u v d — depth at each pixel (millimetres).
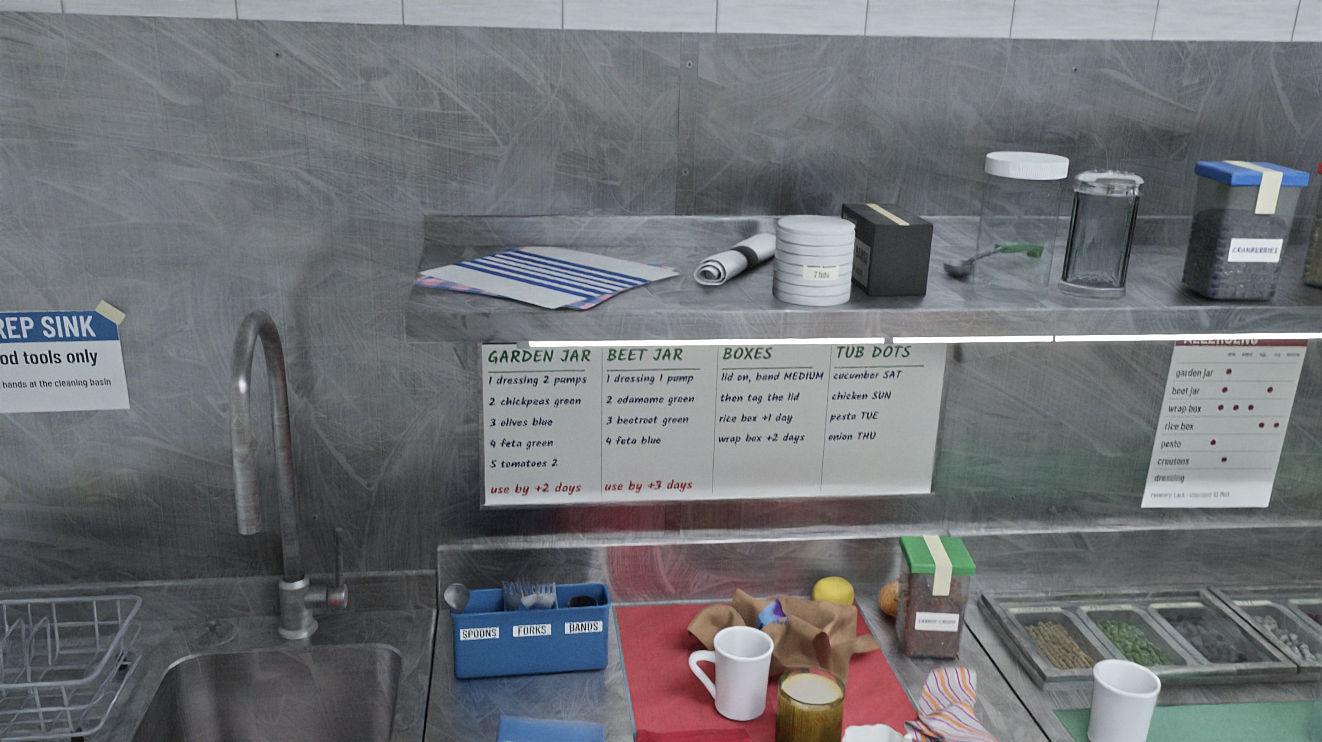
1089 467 1745
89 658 1551
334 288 1517
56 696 1470
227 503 1598
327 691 1596
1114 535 1769
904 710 1469
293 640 1590
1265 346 1709
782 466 1670
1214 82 1568
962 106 1537
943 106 1534
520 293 1267
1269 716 1487
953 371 1665
